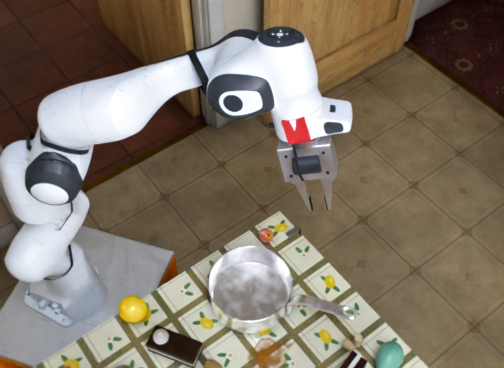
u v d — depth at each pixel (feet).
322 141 3.429
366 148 9.185
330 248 8.151
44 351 5.282
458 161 9.022
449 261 8.019
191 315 4.923
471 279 7.859
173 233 8.312
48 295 5.282
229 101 3.180
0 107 9.754
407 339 7.383
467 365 7.186
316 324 4.868
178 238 8.263
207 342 4.793
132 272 5.737
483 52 10.442
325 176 3.539
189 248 8.168
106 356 4.724
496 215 8.446
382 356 4.534
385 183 8.790
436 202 8.584
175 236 8.283
